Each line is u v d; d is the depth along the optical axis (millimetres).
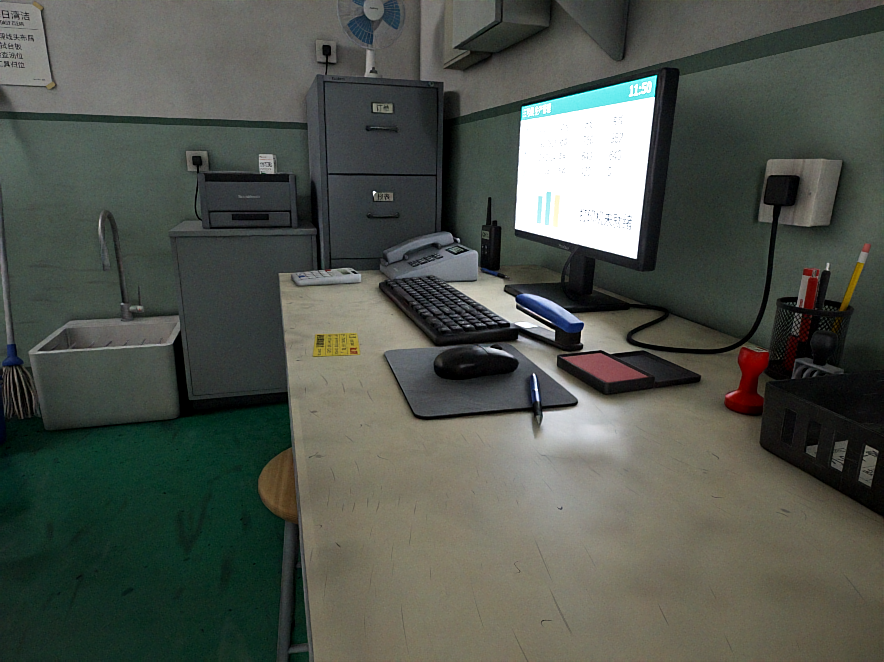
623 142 908
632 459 514
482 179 1978
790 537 407
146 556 1498
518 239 1718
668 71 812
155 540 1562
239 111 2511
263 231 2237
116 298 2578
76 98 2332
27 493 1774
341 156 2093
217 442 2122
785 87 805
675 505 444
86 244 2486
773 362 723
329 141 2067
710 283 968
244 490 1810
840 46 725
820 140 759
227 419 2315
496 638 315
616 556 384
